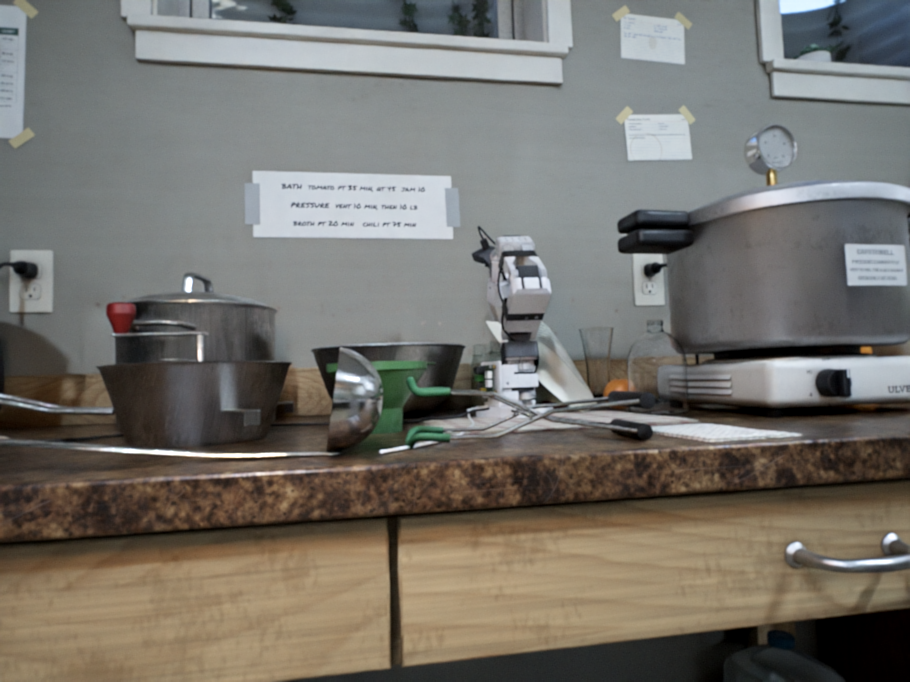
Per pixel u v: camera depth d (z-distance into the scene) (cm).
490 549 44.6
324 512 40.8
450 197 117.0
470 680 112.0
